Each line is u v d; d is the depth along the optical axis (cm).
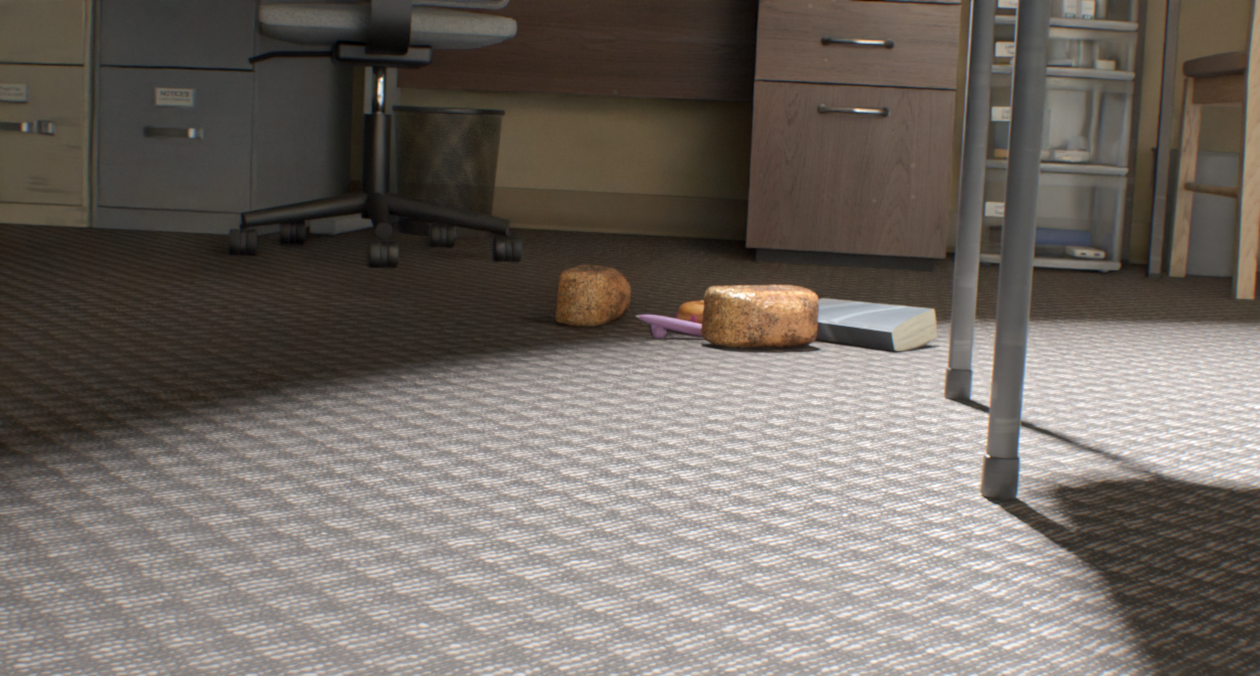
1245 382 193.8
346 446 132.6
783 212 329.7
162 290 236.8
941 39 321.3
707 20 377.2
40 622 83.9
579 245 357.3
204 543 101.1
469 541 104.9
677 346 201.9
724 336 201.4
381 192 306.8
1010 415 123.1
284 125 358.0
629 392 165.8
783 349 203.7
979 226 168.4
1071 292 301.6
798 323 202.2
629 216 401.5
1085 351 215.9
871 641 87.9
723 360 191.6
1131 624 92.8
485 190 366.7
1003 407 123.1
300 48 365.0
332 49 303.4
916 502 121.9
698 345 203.7
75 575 92.7
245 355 178.4
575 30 381.5
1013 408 123.1
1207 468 139.8
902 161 325.3
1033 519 118.0
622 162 400.4
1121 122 350.8
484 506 114.5
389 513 111.2
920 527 114.2
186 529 104.2
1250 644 89.7
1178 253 352.2
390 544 103.2
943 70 322.0
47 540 99.8
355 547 102.0
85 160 347.7
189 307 218.3
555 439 139.7
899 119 324.4
